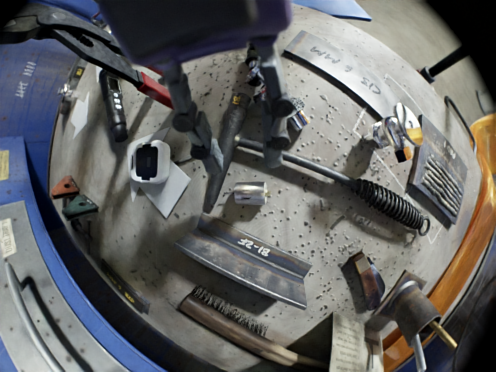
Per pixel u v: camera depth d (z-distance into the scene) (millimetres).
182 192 209
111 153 242
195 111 86
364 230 148
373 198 127
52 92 252
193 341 280
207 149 104
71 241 553
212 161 113
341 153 142
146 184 223
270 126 84
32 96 182
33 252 91
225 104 169
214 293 228
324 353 193
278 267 181
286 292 144
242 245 192
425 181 96
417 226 103
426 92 66
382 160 126
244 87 158
